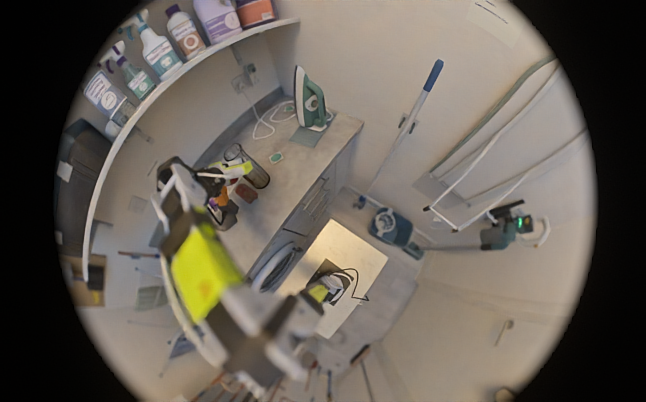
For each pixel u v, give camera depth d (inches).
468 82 7.81
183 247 3.95
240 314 2.89
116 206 7.53
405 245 40.20
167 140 13.39
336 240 21.05
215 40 7.47
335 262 19.99
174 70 6.16
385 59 12.12
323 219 54.29
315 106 19.55
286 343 3.07
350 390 22.60
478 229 23.41
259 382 2.01
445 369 11.14
